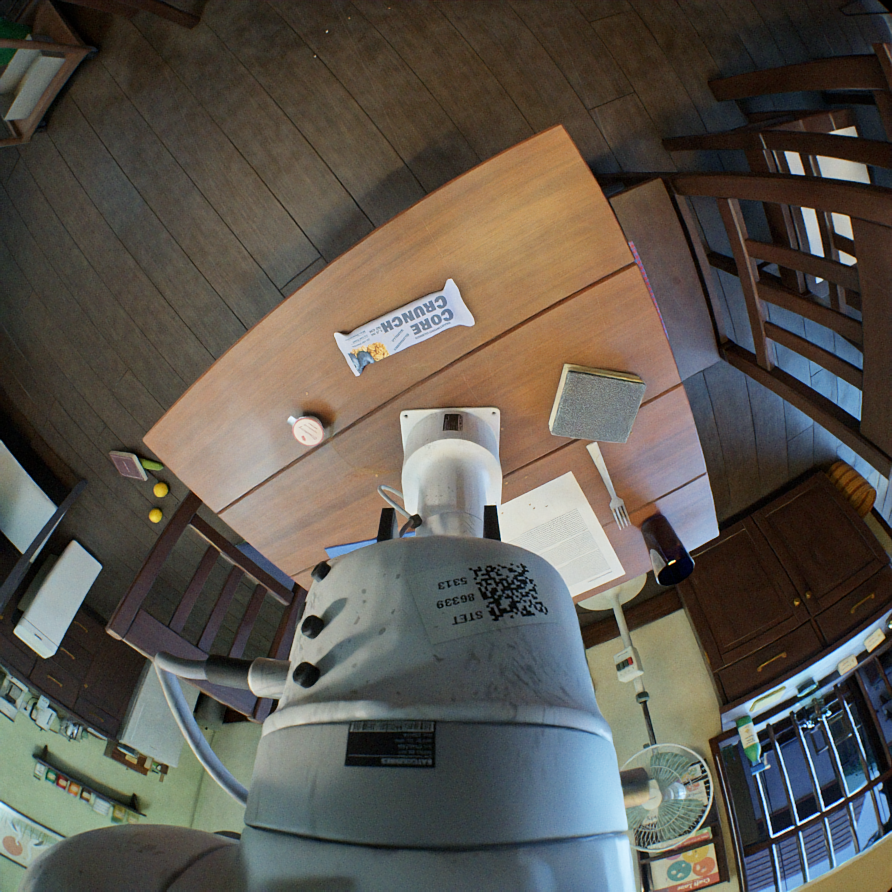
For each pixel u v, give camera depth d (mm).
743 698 1057
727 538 1584
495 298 474
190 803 2373
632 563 734
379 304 480
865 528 1105
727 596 1404
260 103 837
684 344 785
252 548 1742
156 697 2398
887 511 1730
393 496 643
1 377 1276
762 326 591
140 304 1163
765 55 609
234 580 925
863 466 1514
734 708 1054
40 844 947
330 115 879
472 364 522
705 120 812
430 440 501
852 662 975
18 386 1311
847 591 1025
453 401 552
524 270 454
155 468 1520
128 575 2034
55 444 1499
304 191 1004
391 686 70
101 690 2032
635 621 1964
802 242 618
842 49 448
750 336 1199
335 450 597
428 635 80
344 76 812
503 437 581
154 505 1685
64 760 1666
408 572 95
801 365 1239
